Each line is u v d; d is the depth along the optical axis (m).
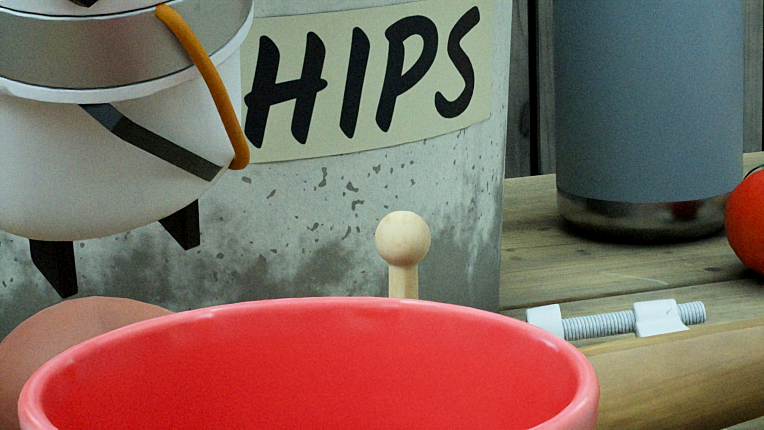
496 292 0.727
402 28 0.639
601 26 0.831
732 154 0.852
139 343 0.420
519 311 0.763
